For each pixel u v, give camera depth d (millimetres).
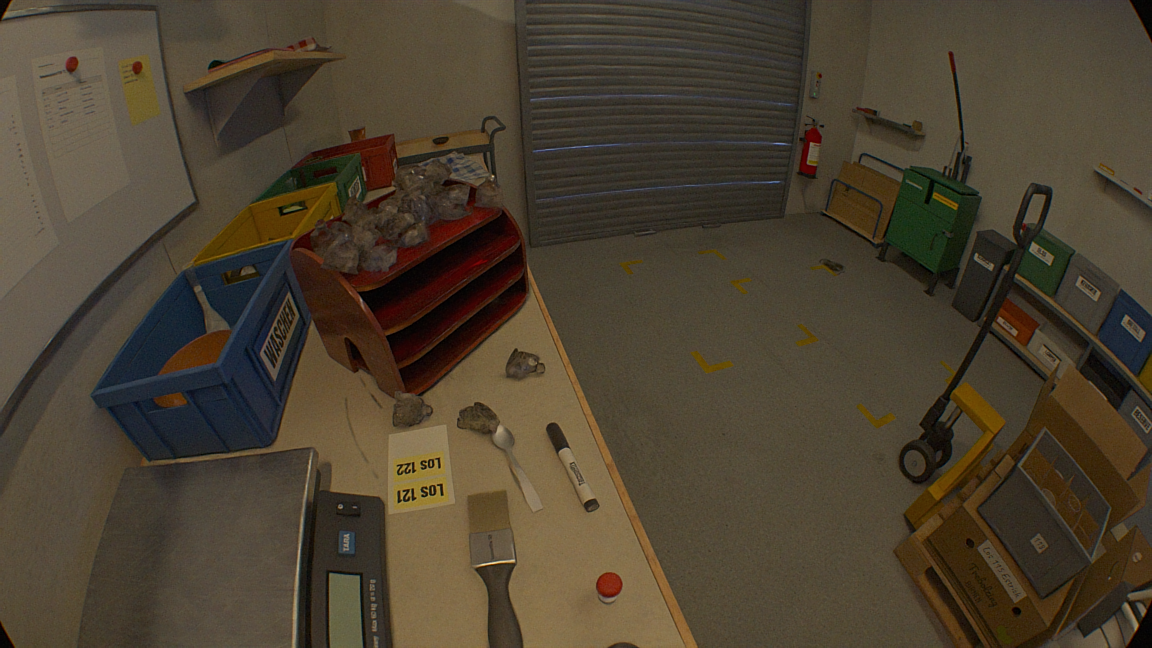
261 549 328
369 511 417
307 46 1073
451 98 2302
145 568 264
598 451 523
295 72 1244
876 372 1814
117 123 420
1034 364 1620
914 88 2418
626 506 456
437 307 661
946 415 1520
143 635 199
